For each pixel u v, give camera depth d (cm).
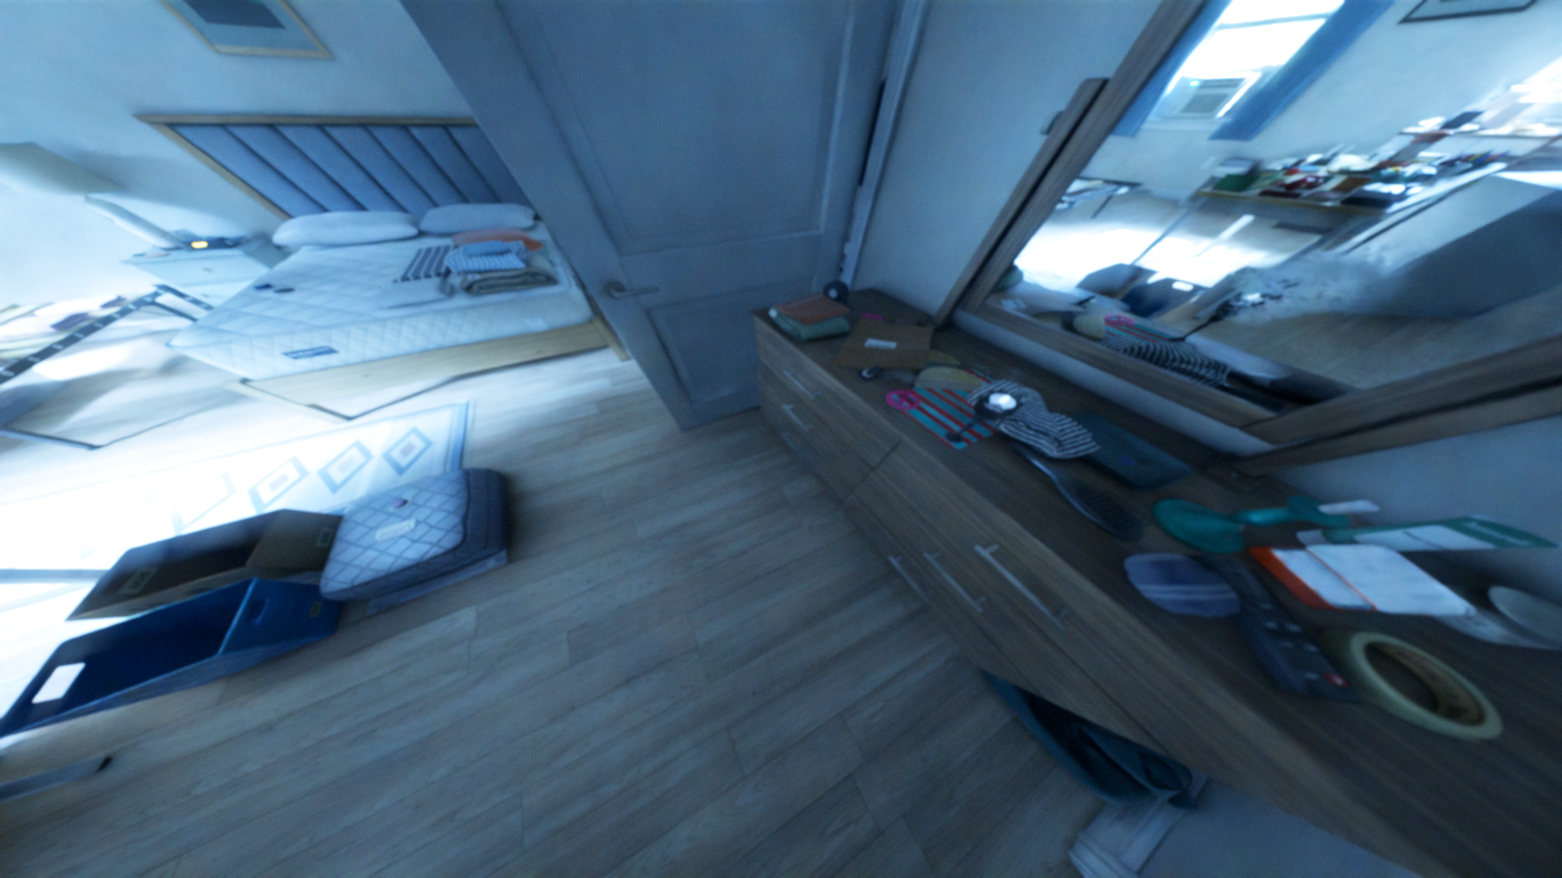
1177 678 34.7
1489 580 37.9
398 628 95.8
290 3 146.3
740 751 78.2
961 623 75.5
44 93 141.2
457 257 132.2
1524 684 30.9
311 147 178.1
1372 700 29.8
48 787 69.2
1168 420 57.3
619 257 74.6
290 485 131.1
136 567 87.4
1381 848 26.7
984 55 53.5
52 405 164.7
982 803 72.7
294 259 173.6
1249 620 33.0
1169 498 45.7
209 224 189.3
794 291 110.4
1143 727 42.7
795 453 129.0
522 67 46.2
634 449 147.9
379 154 189.8
